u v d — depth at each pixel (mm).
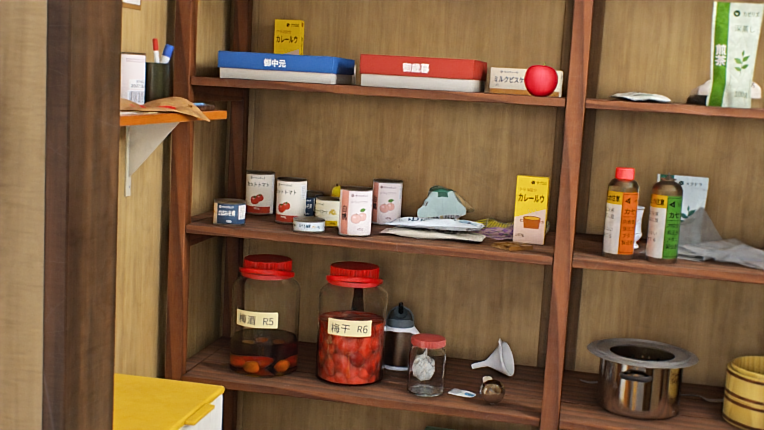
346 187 2532
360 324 2544
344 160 2898
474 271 2862
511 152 2801
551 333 2373
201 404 1897
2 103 1012
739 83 2311
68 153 1002
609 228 2374
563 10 2728
